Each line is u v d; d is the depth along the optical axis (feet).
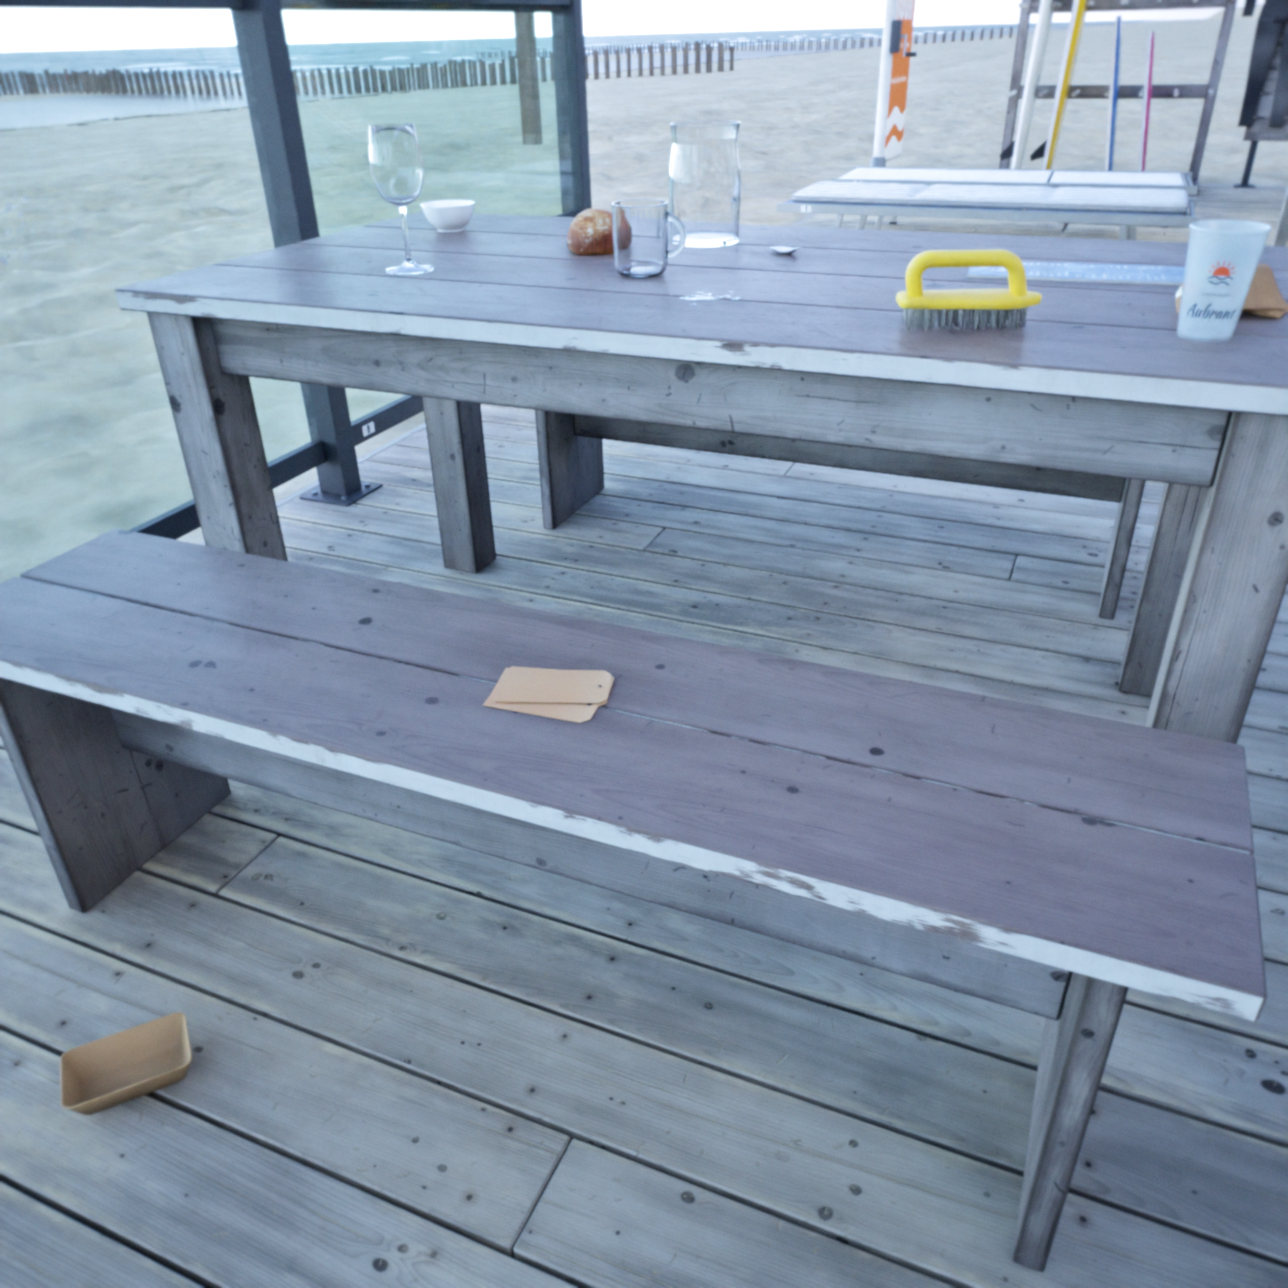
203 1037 4.310
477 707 3.686
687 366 4.276
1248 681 3.865
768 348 3.916
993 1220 3.573
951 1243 3.509
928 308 3.962
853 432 4.127
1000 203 16.095
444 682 3.834
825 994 4.427
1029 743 3.423
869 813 3.138
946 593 7.518
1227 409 3.401
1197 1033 4.212
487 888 5.028
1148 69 23.354
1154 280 4.621
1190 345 3.738
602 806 3.196
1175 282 4.585
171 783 5.290
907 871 2.918
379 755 3.452
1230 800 3.149
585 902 4.931
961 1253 3.480
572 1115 3.960
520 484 9.558
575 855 4.031
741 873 3.019
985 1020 4.292
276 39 7.641
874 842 3.026
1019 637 6.956
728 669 3.865
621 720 3.594
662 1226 3.583
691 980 4.511
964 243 5.587
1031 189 16.953
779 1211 3.627
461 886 5.047
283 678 3.886
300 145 8.046
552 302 4.591
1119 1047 4.163
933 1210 3.609
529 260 5.466
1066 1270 3.425
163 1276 3.479
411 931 4.798
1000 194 16.506
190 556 4.834
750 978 4.528
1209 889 2.830
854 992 4.433
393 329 4.544
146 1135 3.928
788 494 9.191
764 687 3.753
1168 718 4.055
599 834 3.180
